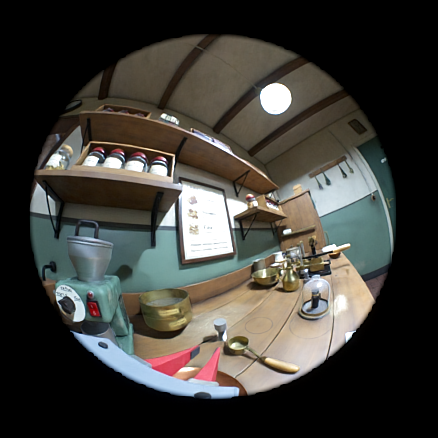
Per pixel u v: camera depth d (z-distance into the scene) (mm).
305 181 1383
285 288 327
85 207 253
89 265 103
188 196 592
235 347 118
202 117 1036
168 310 178
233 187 927
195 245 518
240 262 673
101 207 306
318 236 785
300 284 326
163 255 420
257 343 116
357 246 588
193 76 485
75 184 147
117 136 324
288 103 495
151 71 296
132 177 247
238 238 739
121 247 322
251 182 983
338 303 96
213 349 120
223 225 677
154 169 327
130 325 143
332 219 1000
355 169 593
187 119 950
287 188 1670
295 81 358
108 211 325
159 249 419
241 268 646
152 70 289
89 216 261
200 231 563
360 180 548
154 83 453
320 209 1176
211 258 533
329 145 899
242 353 95
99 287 90
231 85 620
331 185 1004
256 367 50
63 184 114
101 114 170
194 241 522
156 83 462
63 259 126
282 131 1132
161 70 326
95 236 135
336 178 916
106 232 298
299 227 981
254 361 68
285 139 1368
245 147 1607
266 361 55
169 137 448
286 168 1668
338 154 801
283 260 624
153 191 310
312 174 1255
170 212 510
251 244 808
